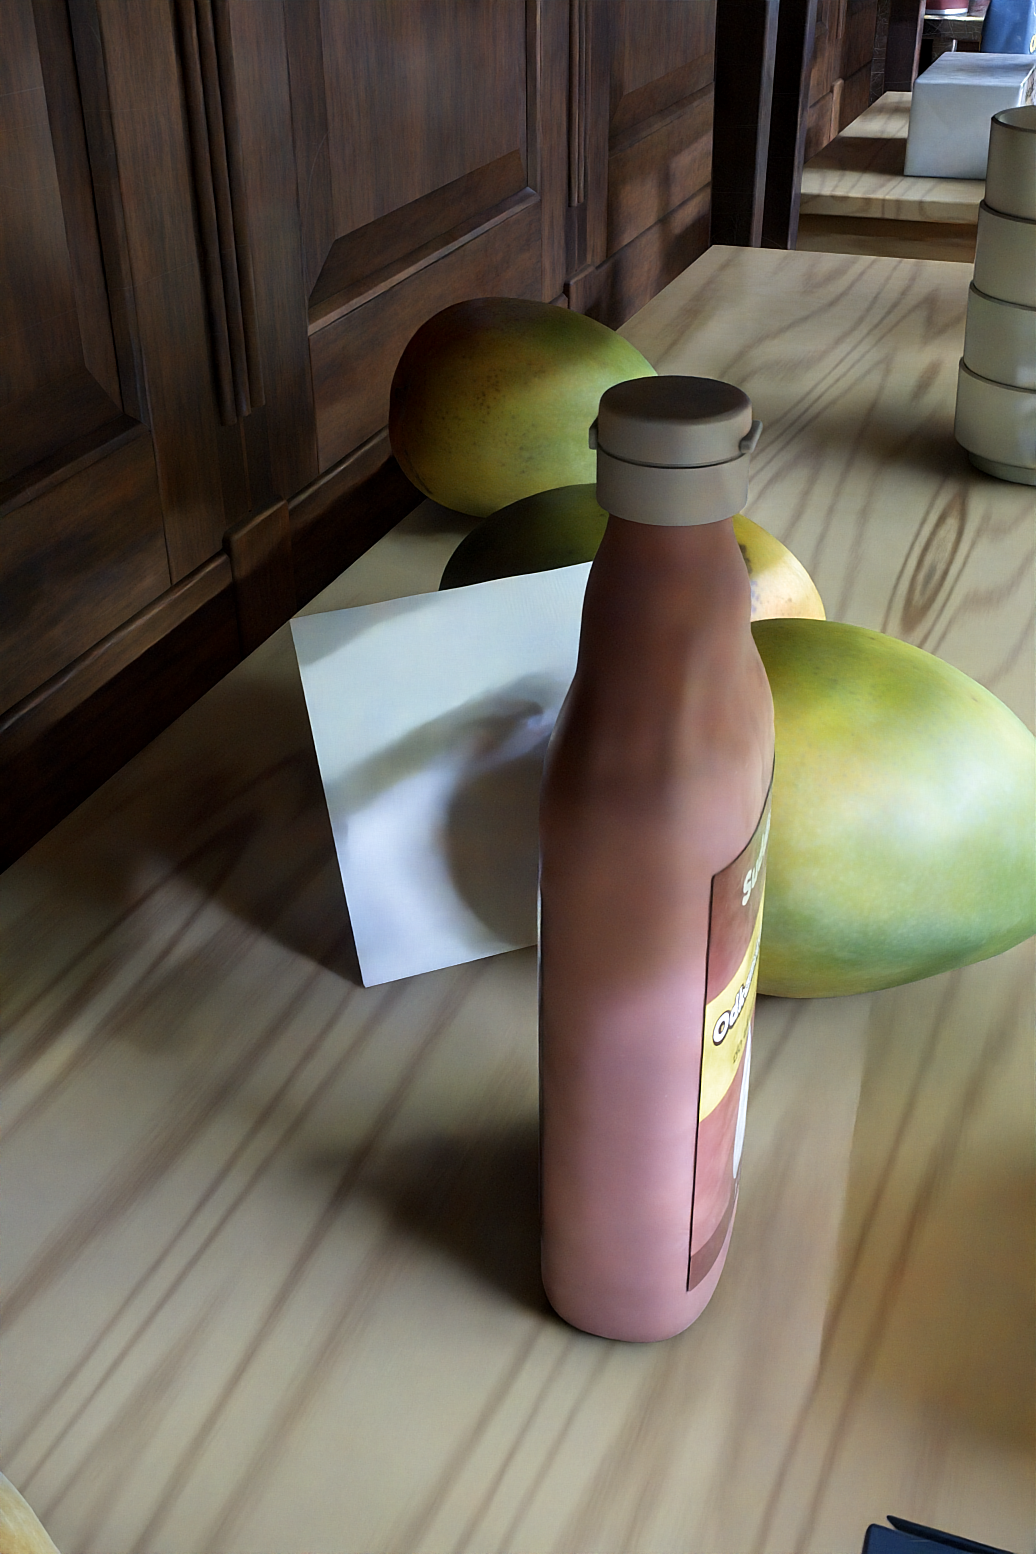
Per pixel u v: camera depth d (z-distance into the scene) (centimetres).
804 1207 46.3
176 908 59.2
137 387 82.7
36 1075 51.5
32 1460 39.4
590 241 146.1
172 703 90.1
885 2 233.5
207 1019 53.7
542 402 81.9
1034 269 88.0
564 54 131.8
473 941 56.3
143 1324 43.0
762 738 36.5
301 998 54.6
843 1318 42.9
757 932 39.5
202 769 67.7
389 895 55.3
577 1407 40.6
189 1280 44.2
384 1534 37.7
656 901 34.6
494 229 124.0
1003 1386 41.0
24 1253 45.1
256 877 60.9
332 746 54.8
